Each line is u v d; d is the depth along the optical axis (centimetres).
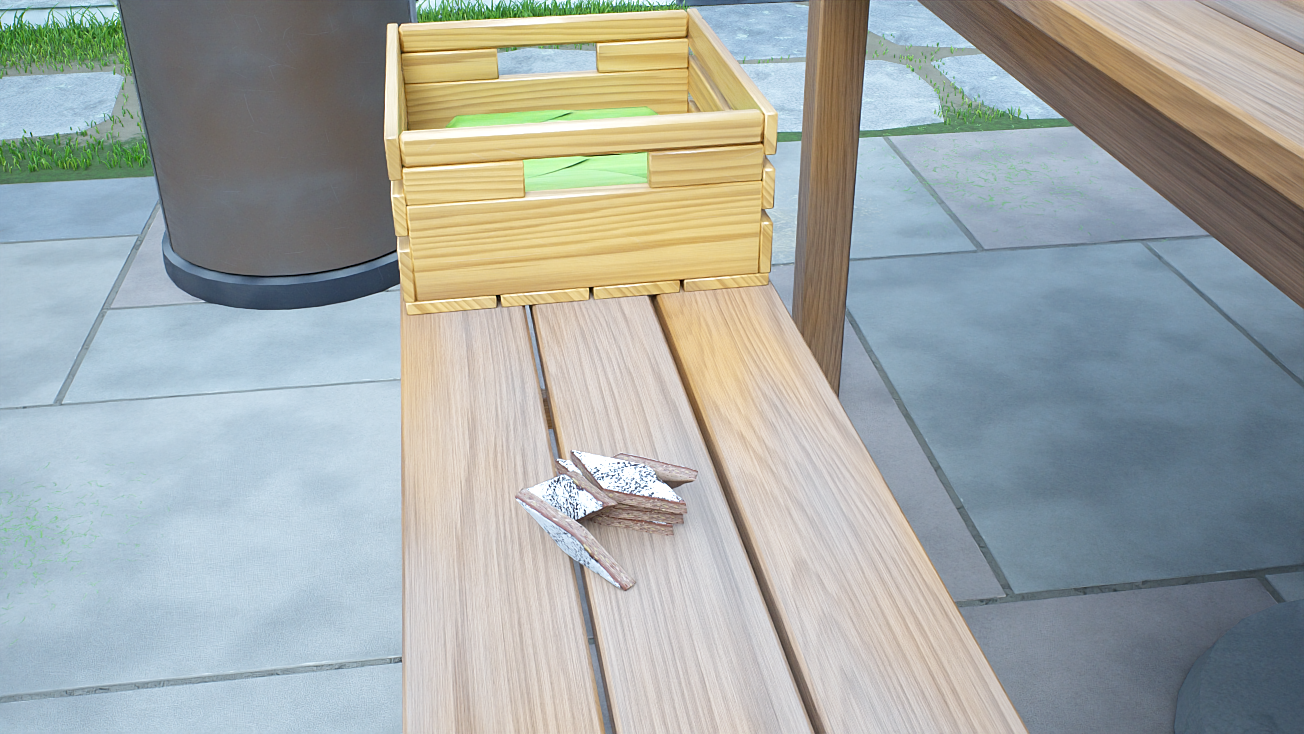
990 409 178.0
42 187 250.0
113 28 344.0
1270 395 180.9
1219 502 158.9
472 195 104.4
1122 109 84.9
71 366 189.3
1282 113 61.3
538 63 319.5
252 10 182.2
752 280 113.0
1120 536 153.1
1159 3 79.2
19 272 216.9
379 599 143.5
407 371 100.7
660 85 136.4
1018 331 197.6
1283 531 153.8
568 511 81.8
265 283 202.7
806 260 166.9
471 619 75.5
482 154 102.9
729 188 108.2
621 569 77.9
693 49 132.6
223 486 162.5
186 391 182.9
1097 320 200.6
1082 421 175.2
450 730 67.9
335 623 140.1
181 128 193.2
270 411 178.0
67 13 343.7
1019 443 170.5
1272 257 69.7
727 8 364.8
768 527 83.1
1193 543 151.9
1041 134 273.6
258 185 195.2
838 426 93.5
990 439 171.4
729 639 73.9
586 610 141.8
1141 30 73.9
